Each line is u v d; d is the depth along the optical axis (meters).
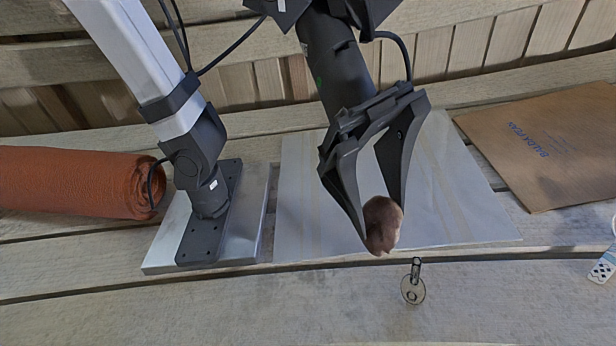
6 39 0.712
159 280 0.471
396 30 0.638
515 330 0.345
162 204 0.572
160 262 0.458
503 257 0.413
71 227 0.570
